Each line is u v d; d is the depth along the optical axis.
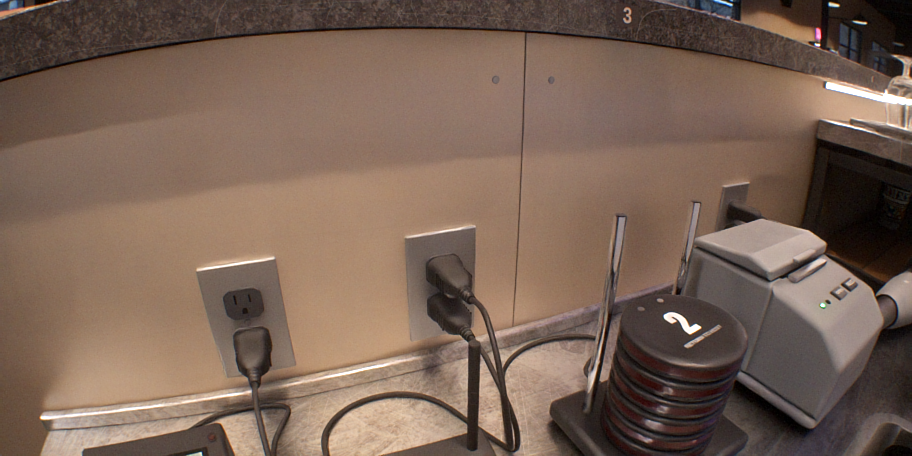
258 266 0.360
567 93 0.434
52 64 0.219
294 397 0.406
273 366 0.394
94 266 0.301
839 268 0.396
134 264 0.317
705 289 0.435
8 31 0.193
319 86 0.339
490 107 0.405
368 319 0.426
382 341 0.440
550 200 0.467
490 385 0.434
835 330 0.312
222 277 0.349
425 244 0.419
